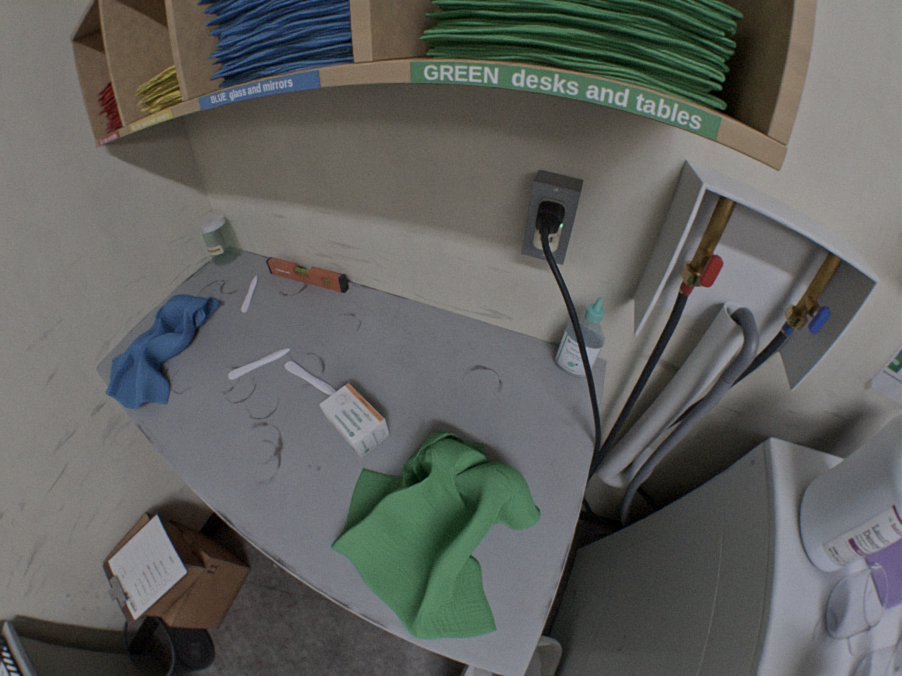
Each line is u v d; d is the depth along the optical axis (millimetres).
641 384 504
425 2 182
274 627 806
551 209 366
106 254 518
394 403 510
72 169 367
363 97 423
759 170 261
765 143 103
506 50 160
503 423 485
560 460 440
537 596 311
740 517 332
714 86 115
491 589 321
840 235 229
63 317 437
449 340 602
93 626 385
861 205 186
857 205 190
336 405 449
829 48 108
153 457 742
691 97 130
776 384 415
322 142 506
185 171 654
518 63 152
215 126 565
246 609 835
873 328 244
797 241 275
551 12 136
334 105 448
